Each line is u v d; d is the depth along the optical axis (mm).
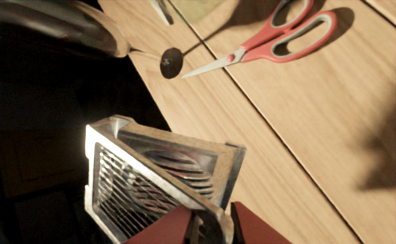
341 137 180
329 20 171
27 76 2049
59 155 1811
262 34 209
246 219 70
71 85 2444
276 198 220
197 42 277
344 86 176
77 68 1600
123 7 387
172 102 315
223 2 248
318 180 193
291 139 207
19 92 1943
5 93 1840
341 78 177
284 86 208
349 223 180
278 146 216
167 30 314
